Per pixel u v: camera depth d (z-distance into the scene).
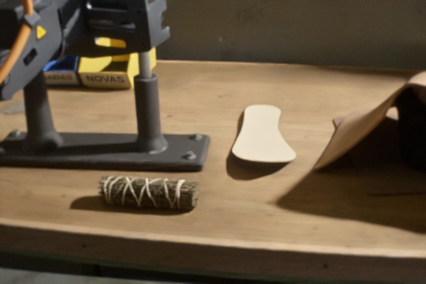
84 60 1.202
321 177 0.855
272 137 0.973
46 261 1.732
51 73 1.204
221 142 0.968
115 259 0.753
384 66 1.318
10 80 0.392
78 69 1.208
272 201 0.801
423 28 1.265
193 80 1.235
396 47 1.295
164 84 1.219
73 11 0.452
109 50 0.469
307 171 0.873
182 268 0.791
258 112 1.060
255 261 0.716
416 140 0.827
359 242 0.709
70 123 1.057
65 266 1.726
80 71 1.189
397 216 0.756
